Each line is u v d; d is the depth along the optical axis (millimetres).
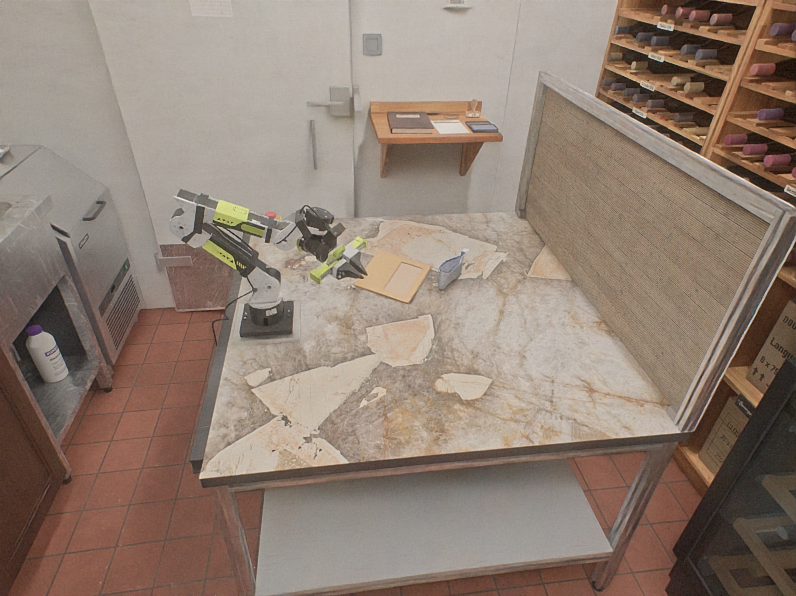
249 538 1741
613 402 1279
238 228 1277
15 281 1632
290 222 1349
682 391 1235
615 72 2274
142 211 2471
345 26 2093
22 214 1672
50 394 1996
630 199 1398
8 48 2041
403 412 1229
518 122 2488
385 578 1419
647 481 1324
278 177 2402
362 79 2276
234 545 1245
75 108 2186
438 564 1454
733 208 1054
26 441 1607
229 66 2115
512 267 1800
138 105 2151
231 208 1286
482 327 1512
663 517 1857
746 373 1745
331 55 2145
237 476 1079
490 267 1796
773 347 1612
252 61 2116
